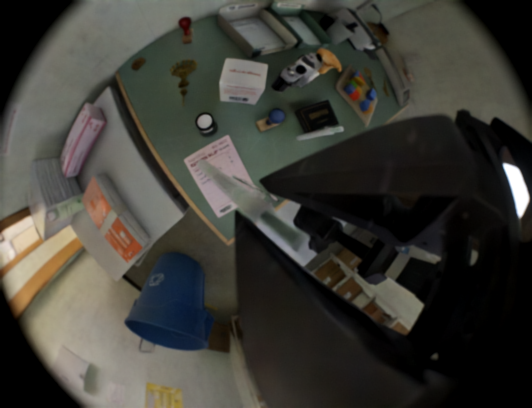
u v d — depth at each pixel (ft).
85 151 0.351
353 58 0.840
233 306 4.878
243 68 0.498
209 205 0.907
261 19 0.478
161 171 0.876
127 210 0.677
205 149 0.792
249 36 0.550
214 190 0.888
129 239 0.620
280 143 0.936
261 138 0.886
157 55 0.393
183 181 0.803
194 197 0.857
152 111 0.577
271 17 0.425
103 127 0.416
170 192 0.867
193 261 3.555
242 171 0.911
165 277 2.340
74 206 0.301
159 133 0.650
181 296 2.141
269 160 0.949
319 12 0.487
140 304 1.387
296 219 1.919
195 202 0.869
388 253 0.510
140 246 0.663
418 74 0.735
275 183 0.192
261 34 0.562
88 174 0.445
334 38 0.624
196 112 0.696
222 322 5.128
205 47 0.511
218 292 4.375
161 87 0.535
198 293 2.736
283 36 0.584
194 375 1.597
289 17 0.501
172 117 0.649
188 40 0.410
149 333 1.409
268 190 0.232
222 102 0.728
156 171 0.796
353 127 1.093
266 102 0.813
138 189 0.693
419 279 0.227
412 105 1.381
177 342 1.731
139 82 0.437
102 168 0.512
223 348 3.885
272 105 0.832
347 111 1.022
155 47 0.341
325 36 0.596
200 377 1.651
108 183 0.544
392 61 0.722
